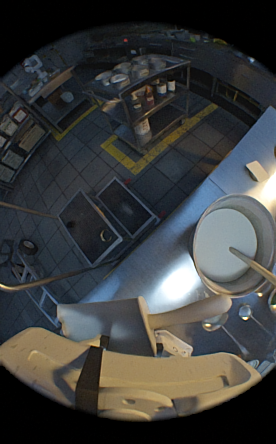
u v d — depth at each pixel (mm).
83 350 80
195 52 783
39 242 1502
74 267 1356
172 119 1204
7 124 1016
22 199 1697
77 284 1324
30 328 80
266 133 411
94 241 818
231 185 424
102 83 667
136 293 436
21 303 1469
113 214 1053
